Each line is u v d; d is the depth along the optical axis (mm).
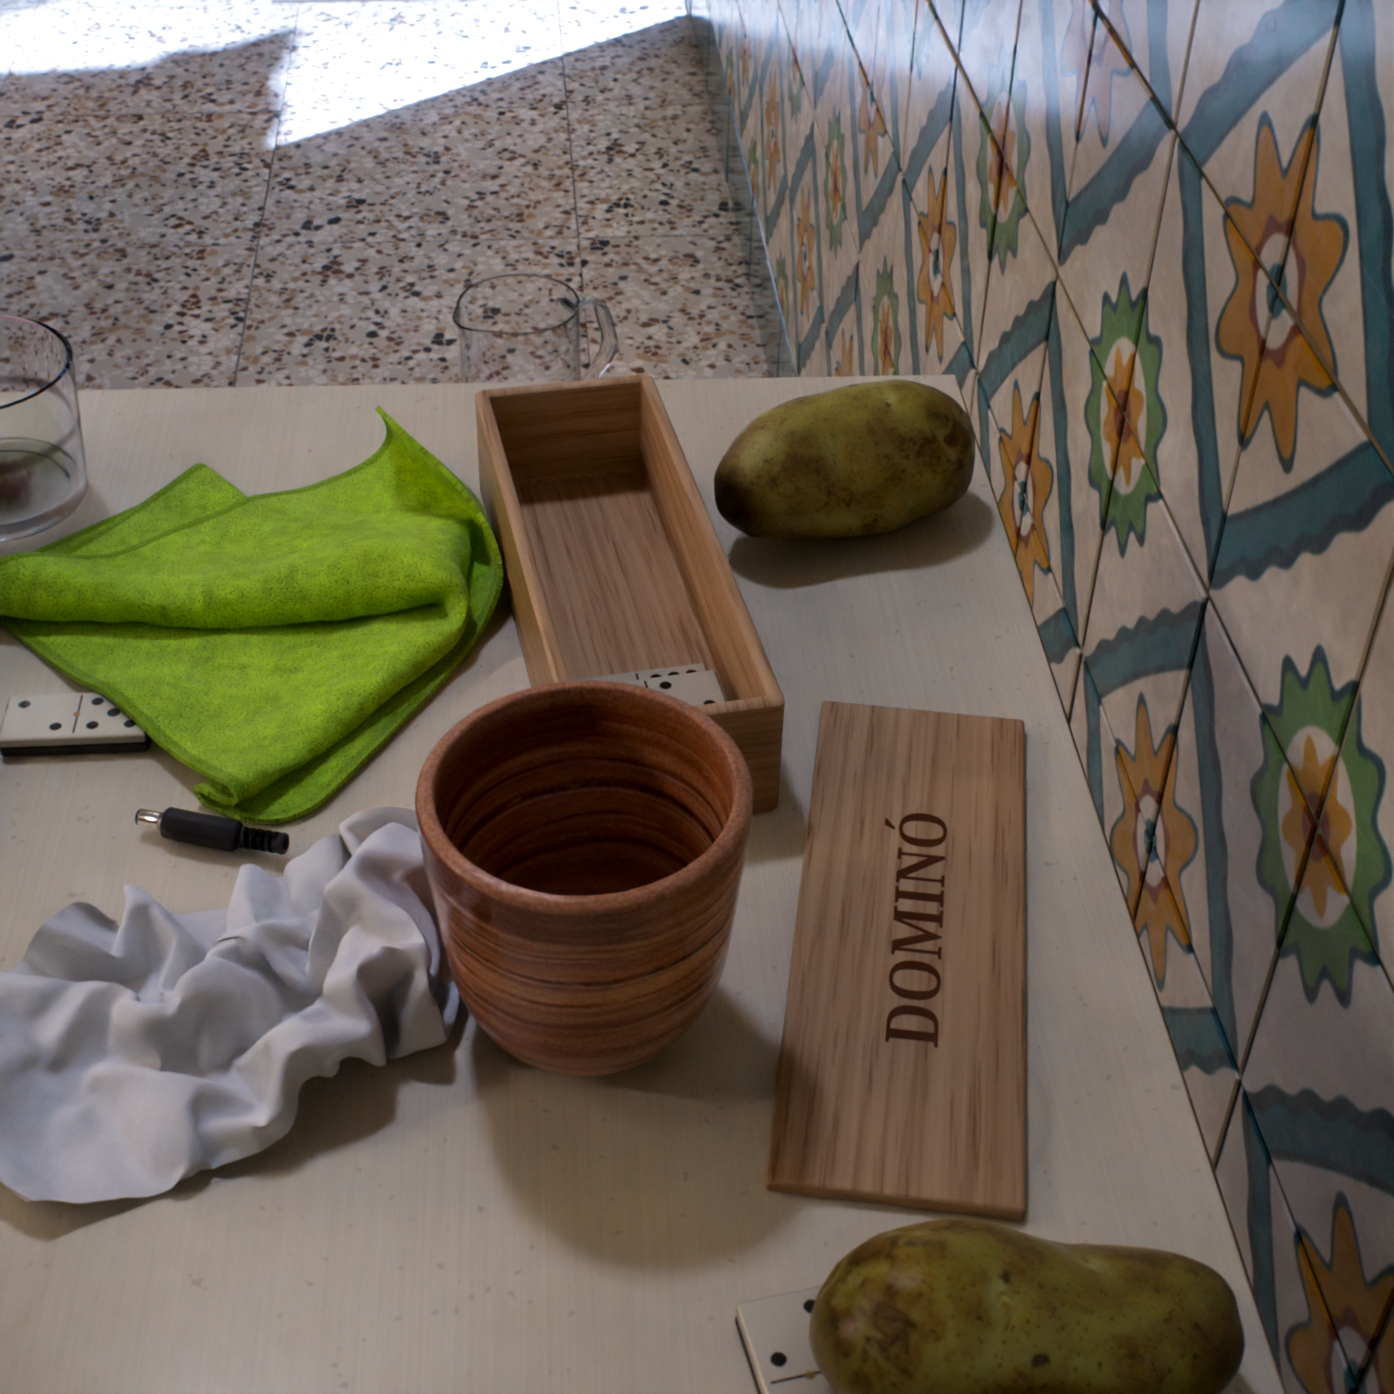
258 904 600
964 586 742
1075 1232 525
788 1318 495
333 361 2307
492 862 574
